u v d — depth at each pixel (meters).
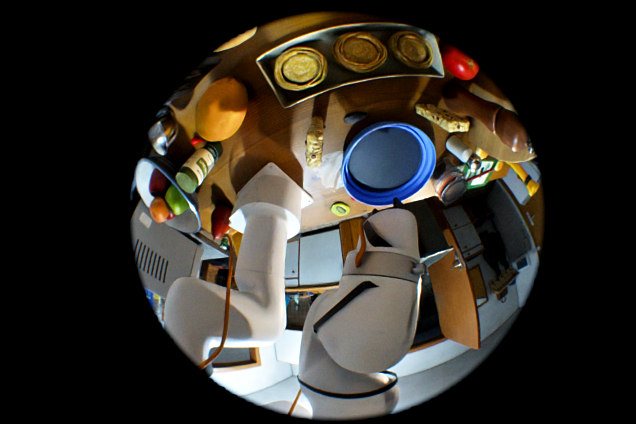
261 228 0.192
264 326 0.113
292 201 0.236
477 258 1.454
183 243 0.273
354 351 0.060
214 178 0.216
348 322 0.078
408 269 0.096
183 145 0.130
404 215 0.129
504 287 0.812
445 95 0.119
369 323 0.071
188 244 0.294
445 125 0.111
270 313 0.133
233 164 0.205
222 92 0.070
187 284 0.067
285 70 0.090
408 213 0.132
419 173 0.254
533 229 0.512
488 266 1.281
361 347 0.061
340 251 1.705
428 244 0.904
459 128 0.102
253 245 0.173
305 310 1.880
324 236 1.894
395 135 0.196
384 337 0.063
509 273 0.949
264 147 0.195
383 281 0.090
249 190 0.215
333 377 0.067
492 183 1.432
